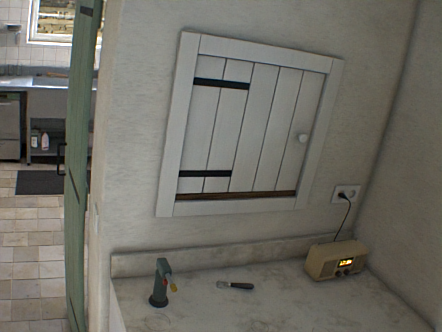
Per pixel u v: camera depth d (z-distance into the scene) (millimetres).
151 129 1180
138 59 1073
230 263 1522
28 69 4187
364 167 1635
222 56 1152
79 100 1441
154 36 1063
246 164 1378
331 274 1532
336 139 1498
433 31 1332
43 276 2513
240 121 1294
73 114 1585
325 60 1302
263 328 1234
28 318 2131
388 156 1582
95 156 1346
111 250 1306
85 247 2927
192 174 1304
